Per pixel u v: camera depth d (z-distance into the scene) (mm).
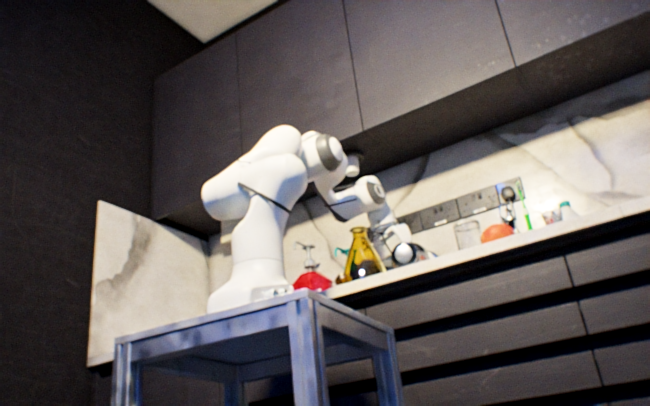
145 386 1877
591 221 1275
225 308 1109
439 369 1408
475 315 1402
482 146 2152
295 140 1511
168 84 2742
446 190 2176
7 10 2226
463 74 1878
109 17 2700
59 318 2001
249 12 3124
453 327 1422
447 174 2195
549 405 1254
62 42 2409
